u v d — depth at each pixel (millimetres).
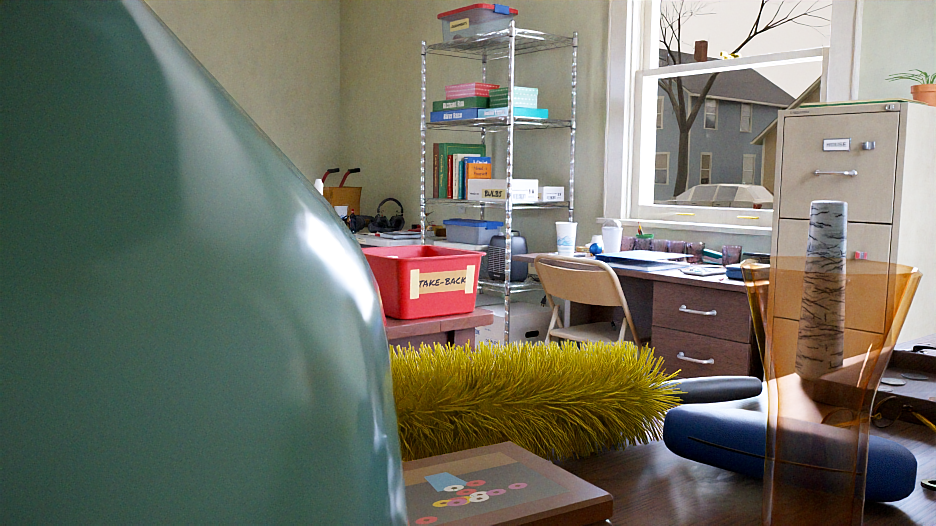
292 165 130
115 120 88
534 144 4254
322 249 107
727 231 3264
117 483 69
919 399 632
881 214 2206
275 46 5575
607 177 3826
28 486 64
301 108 5746
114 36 100
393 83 5330
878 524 448
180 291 79
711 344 2711
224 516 79
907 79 2714
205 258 84
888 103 2207
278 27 5574
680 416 530
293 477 88
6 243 69
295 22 5650
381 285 1877
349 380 101
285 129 5684
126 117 89
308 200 116
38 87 83
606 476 520
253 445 82
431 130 5010
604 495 348
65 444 66
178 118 98
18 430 64
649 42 3707
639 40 3732
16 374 65
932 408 623
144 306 75
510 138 3679
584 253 3432
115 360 71
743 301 2601
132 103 92
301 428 90
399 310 1830
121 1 109
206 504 77
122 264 76
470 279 1923
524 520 324
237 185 98
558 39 3923
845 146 2273
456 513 328
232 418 80
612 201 3810
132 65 98
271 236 97
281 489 85
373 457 108
